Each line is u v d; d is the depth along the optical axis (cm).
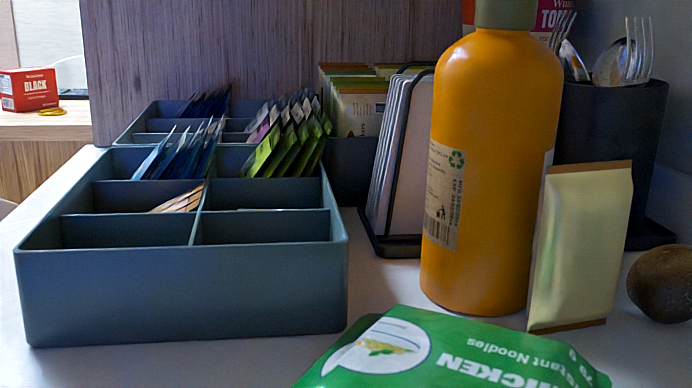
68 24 252.7
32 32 251.9
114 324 36.6
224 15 79.6
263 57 81.8
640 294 40.9
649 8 57.7
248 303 37.2
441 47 84.4
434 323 33.7
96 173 52.0
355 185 60.6
